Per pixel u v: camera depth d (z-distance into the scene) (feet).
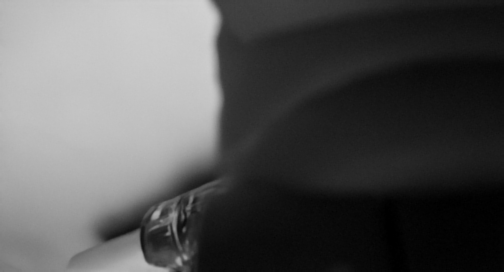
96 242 0.467
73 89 0.402
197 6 0.353
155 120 0.398
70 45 0.386
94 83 0.396
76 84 0.400
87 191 0.444
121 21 0.369
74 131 0.419
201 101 0.383
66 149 0.429
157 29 0.366
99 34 0.377
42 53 0.395
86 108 0.407
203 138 0.396
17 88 0.414
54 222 0.468
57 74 0.400
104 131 0.413
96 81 0.395
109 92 0.397
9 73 0.409
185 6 0.354
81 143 0.423
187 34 0.363
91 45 0.383
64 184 0.446
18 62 0.403
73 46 0.386
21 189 0.460
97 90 0.398
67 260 0.486
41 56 0.396
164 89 0.385
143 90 0.389
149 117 0.398
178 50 0.370
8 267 0.511
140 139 0.409
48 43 0.390
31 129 0.428
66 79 0.400
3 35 0.395
